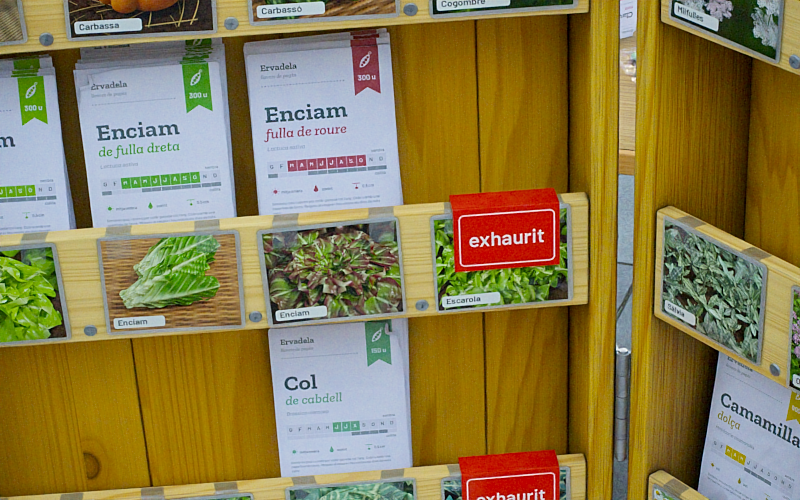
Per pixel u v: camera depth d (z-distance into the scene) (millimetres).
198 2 853
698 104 898
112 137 923
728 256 874
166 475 1058
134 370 1023
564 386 1049
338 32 934
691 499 965
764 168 927
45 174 927
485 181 982
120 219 938
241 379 1030
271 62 925
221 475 1061
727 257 875
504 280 939
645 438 975
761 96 911
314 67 927
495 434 1062
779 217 930
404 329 1010
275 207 947
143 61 917
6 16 849
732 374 967
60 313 928
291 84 929
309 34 934
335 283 932
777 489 955
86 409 1032
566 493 1009
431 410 1050
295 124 935
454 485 999
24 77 910
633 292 942
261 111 932
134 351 1016
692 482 1015
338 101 933
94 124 920
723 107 910
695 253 893
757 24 806
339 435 1021
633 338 954
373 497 999
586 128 914
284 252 921
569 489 1008
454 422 1055
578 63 922
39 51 926
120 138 923
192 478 1061
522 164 979
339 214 919
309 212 922
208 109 921
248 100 949
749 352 884
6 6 847
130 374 1023
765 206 936
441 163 975
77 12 851
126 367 1021
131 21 856
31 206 931
